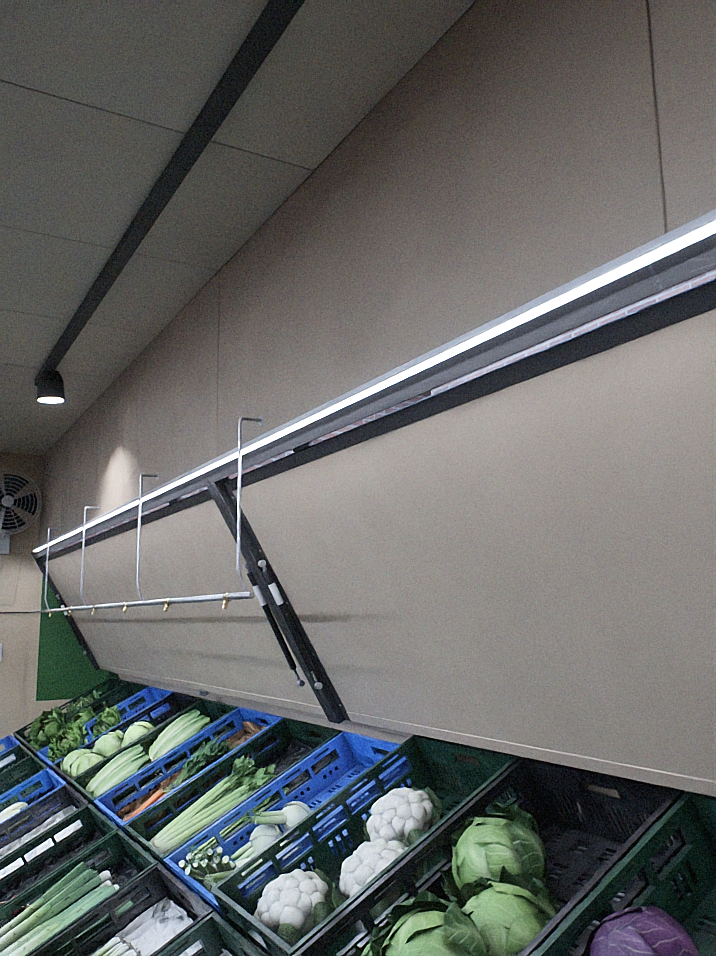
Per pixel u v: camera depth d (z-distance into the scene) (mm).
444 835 1560
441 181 1371
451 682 1730
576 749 1488
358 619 1936
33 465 4858
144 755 3061
